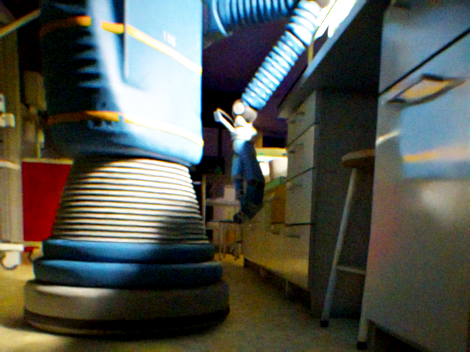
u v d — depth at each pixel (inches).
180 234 53.06
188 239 53.54
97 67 46.43
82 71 46.63
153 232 50.37
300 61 311.88
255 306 71.41
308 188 62.69
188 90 57.12
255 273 128.81
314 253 62.37
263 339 49.55
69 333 47.97
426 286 30.91
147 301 47.98
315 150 60.69
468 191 26.38
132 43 48.05
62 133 49.69
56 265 48.59
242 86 370.63
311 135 61.44
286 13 58.72
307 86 59.69
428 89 30.99
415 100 32.80
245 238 136.56
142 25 49.16
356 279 64.05
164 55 52.36
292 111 72.14
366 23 41.26
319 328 56.50
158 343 46.21
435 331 29.72
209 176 198.82
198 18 58.10
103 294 46.98
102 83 46.68
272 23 256.42
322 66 52.38
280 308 70.42
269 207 94.36
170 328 49.57
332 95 60.14
